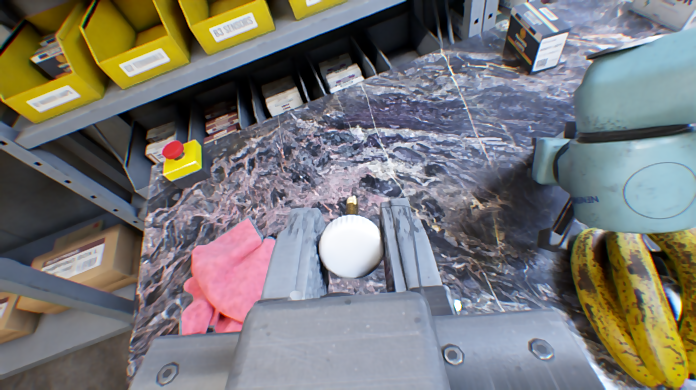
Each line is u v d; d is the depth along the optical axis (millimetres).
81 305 889
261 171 608
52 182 1248
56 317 1148
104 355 1276
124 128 1119
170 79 686
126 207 950
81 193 845
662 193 222
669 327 275
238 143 674
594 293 333
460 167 507
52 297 821
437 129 565
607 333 317
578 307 360
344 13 685
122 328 1062
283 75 1109
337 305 50
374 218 490
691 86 193
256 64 1121
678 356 269
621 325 312
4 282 723
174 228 576
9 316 1076
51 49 726
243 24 676
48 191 1275
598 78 233
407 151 552
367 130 605
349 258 107
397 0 696
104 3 769
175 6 765
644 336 281
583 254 360
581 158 256
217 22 660
